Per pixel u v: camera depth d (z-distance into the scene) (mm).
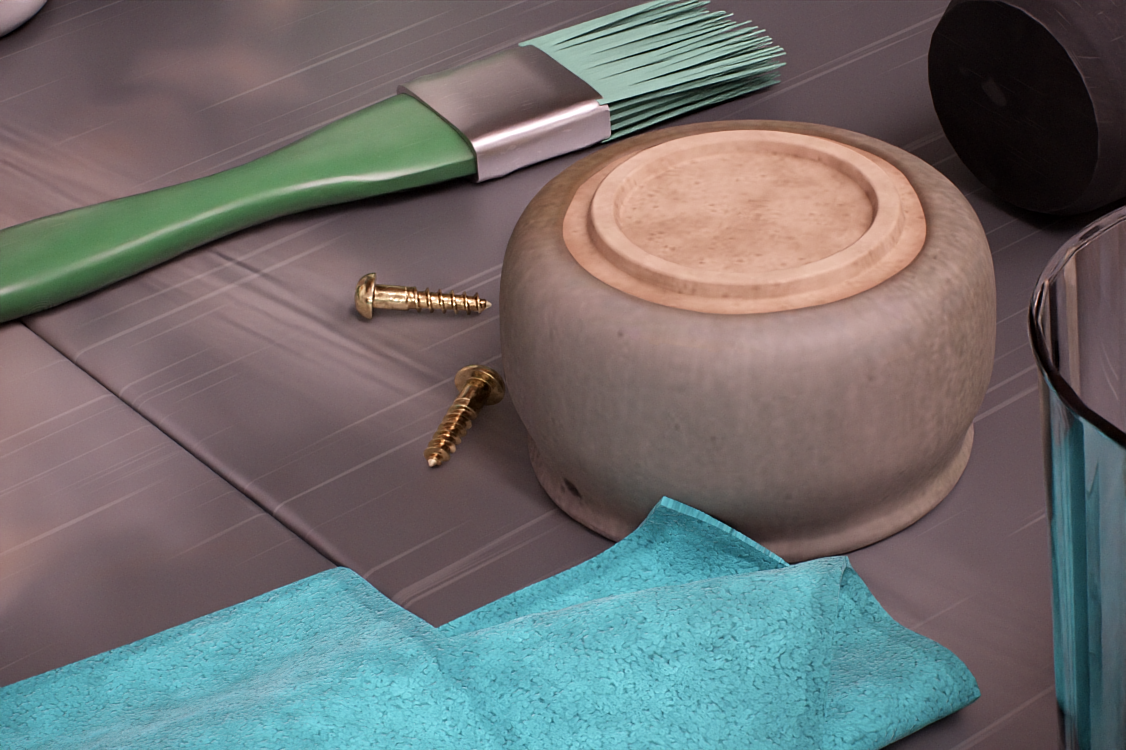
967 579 529
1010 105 616
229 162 667
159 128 682
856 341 507
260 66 705
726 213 537
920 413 520
